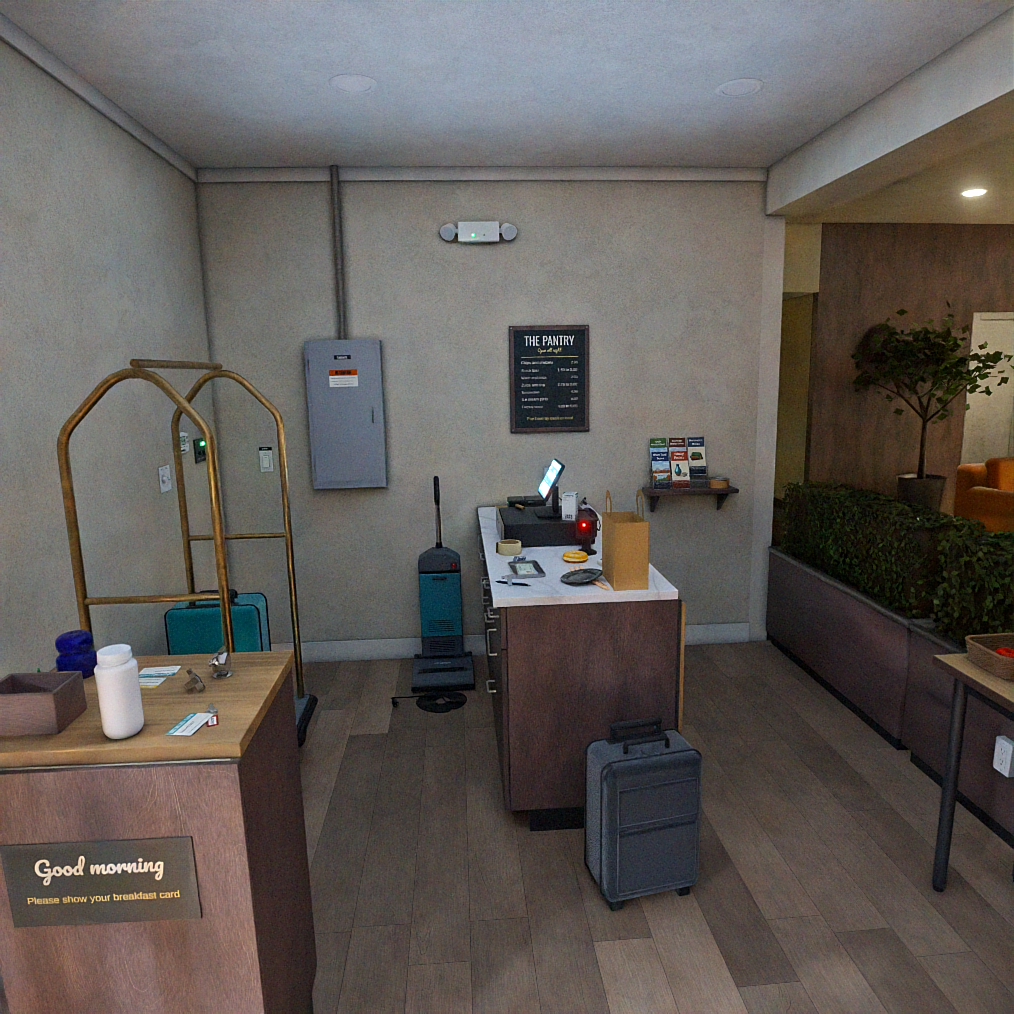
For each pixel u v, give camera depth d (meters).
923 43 2.375
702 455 4.094
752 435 4.127
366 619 4.154
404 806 2.749
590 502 4.127
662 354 4.007
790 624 3.989
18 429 2.119
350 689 3.797
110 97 2.700
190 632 2.770
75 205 2.478
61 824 1.310
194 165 3.603
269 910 1.479
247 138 3.221
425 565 3.830
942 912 2.136
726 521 4.208
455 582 3.845
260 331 3.828
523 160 3.663
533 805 2.563
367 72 2.551
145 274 3.044
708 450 4.124
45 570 2.238
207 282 3.764
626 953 2.021
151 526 3.035
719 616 4.311
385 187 3.746
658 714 2.535
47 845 1.313
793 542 4.055
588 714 2.516
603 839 2.135
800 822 2.594
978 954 1.974
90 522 2.527
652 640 2.484
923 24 2.240
